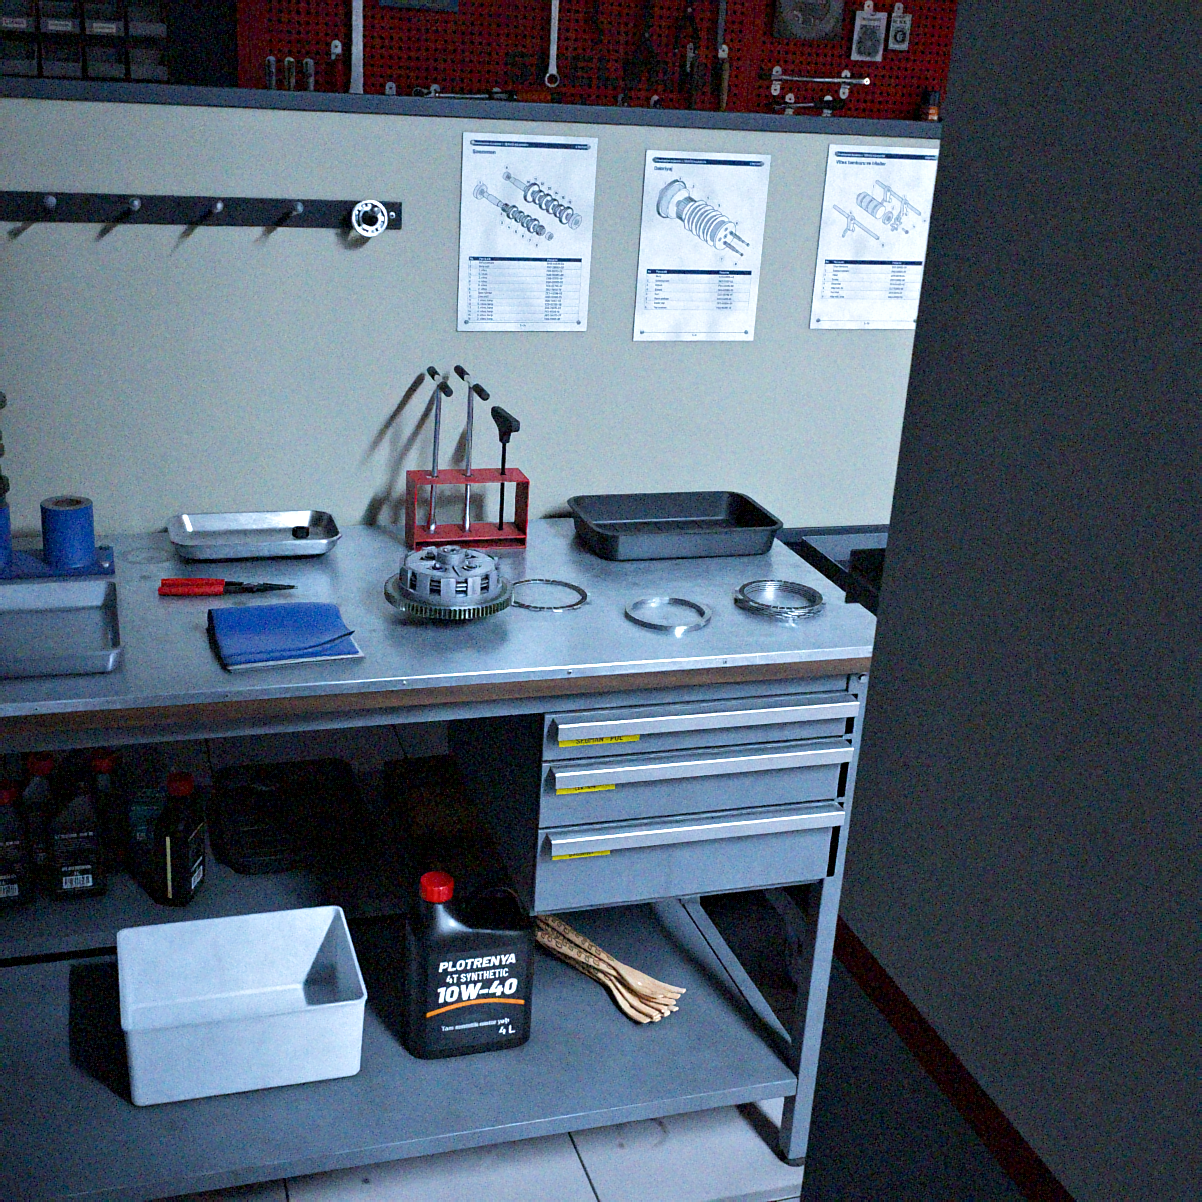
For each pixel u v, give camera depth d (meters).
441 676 1.926
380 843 2.970
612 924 2.755
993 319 0.673
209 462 2.366
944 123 0.704
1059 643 0.638
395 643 2.010
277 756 3.655
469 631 2.065
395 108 2.263
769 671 2.073
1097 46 0.596
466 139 2.312
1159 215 0.566
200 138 2.202
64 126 2.143
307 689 1.877
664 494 2.548
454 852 2.897
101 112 2.151
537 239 2.398
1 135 2.123
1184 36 0.549
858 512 2.748
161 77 4.411
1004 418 0.669
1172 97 0.556
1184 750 0.567
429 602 2.041
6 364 2.228
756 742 2.141
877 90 5.188
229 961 2.469
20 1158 2.116
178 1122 2.203
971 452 0.695
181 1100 2.243
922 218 2.584
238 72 4.570
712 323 2.535
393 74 4.700
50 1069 2.293
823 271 2.563
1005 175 0.659
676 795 2.131
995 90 0.663
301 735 3.767
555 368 2.483
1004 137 0.658
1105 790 0.614
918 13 5.138
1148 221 0.572
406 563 2.079
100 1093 2.250
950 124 0.699
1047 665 0.647
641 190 2.424
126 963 2.414
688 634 2.104
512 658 1.987
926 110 5.171
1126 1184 0.613
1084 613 0.621
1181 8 0.549
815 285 2.567
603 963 2.563
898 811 0.776
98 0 4.409
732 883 2.212
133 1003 2.440
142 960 2.423
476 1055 2.386
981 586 0.693
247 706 1.863
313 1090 2.285
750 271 2.523
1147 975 0.594
